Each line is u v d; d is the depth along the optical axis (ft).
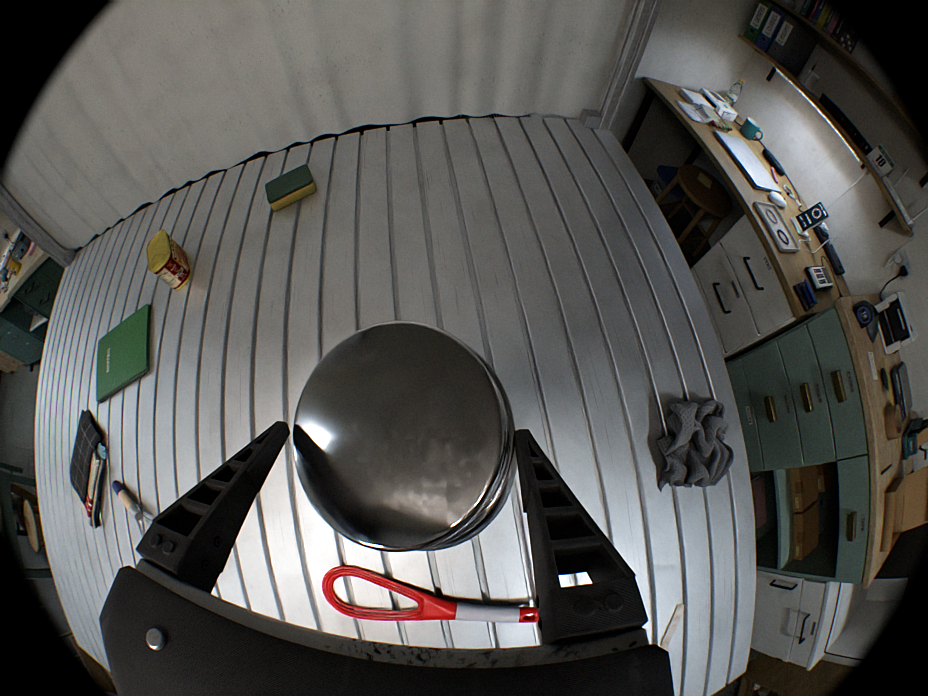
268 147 1.948
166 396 1.375
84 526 0.982
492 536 1.268
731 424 1.444
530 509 0.290
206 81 1.220
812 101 1.706
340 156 1.948
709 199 3.894
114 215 1.755
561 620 0.168
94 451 1.132
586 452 1.394
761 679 2.001
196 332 1.506
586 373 1.513
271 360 1.476
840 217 2.323
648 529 1.279
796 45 1.421
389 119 2.034
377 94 1.814
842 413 1.733
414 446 0.358
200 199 1.847
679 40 2.766
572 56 1.669
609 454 1.393
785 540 2.357
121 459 1.221
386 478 0.353
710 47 2.712
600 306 1.630
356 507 0.349
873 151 1.183
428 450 0.353
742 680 2.388
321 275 1.668
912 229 0.995
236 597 1.069
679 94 3.429
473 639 1.100
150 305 1.546
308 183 1.738
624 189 1.935
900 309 1.275
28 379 3.662
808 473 2.467
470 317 1.582
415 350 0.395
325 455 0.379
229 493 0.262
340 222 1.751
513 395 1.469
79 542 0.916
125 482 1.174
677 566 1.205
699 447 1.310
